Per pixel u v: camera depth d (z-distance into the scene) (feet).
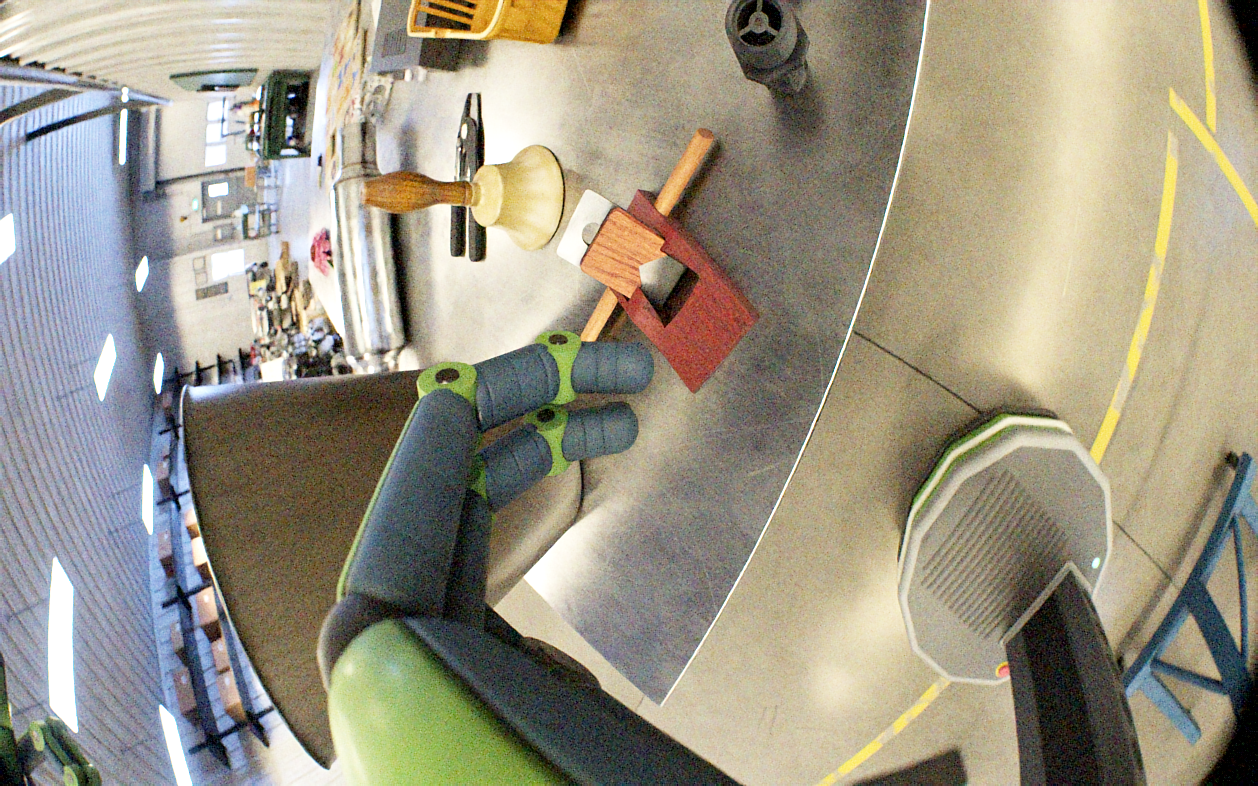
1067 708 0.814
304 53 4.152
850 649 3.519
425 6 1.024
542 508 1.044
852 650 3.505
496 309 1.298
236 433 0.499
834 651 3.646
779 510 3.847
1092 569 1.260
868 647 3.379
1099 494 1.250
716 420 0.893
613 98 0.882
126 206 13.230
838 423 3.333
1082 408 1.750
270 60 4.519
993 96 1.849
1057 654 1.141
